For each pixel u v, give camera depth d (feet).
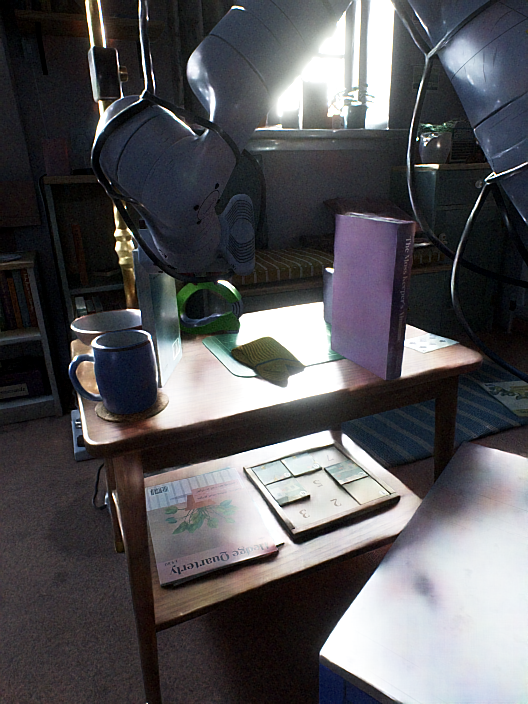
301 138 7.057
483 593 1.671
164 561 2.733
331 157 7.378
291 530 2.927
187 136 1.174
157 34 5.653
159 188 1.155
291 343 2.888
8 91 4.710
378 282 2.278
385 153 7.716
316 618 3.065
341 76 8.092
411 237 2.133
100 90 3.117
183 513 3.117
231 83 1.143
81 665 2.817
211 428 2.046
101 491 4.378
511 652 1.465
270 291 5.891
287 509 3.152
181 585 2.616
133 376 2.000
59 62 5.675
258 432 2.297
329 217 7.682
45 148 5.236
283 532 2.977
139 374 2.013
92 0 2.988
